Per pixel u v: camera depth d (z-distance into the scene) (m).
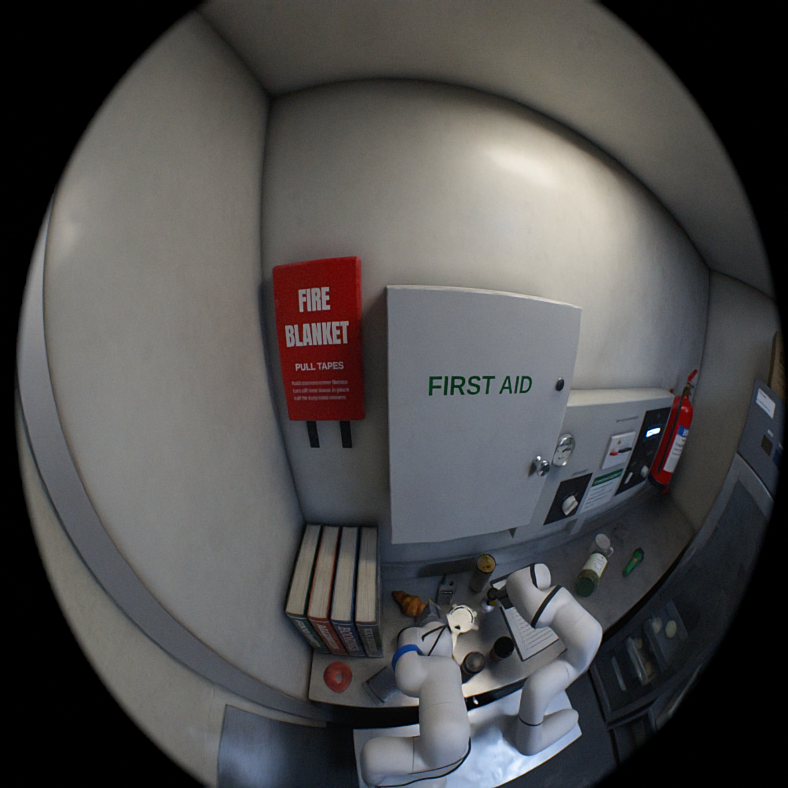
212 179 0.213
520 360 0.365
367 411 0.548
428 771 0.111
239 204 0.302
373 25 0.140
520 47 0.140
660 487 0.603
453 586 0.641
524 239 0.431
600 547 0.717
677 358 0.554
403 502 0.451
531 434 0.417
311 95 0.292
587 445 0.527
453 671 0.277
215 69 0.093
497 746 0.249
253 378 0.422
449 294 0.327
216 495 0.280
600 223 0.405
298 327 0.435
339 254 0.432
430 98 0.315
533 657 0.450
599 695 0.428
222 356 0.317
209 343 0.281
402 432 0.397
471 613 0.635
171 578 0.148
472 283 0.464
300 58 0.187
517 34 0.112
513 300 0.332
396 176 0.383
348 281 0.414
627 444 0.535
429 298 0.328
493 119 0.330
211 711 0.089
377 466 0.602
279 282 0.403
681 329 0.507
